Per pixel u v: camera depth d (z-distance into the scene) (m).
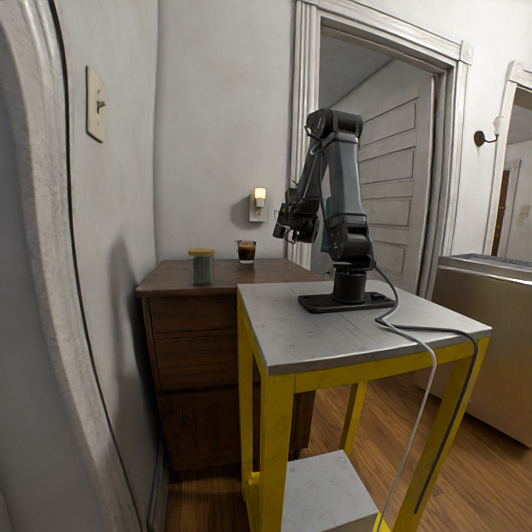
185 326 0.673
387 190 1.837
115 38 0.447
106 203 0.484
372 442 1.021
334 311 0.432
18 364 0.274
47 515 0.333
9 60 0.201
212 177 1.026
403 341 0.327
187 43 0.863
